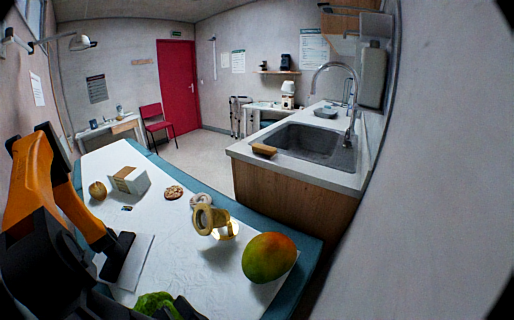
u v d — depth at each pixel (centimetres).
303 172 48.3
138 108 237.5
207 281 34.6
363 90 33.8
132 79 211.7
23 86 22.9
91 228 24.3
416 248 8.0
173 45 255.6
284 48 202.0
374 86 31.8
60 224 8.0
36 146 9.7
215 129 351.9
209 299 30.0
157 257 39.0
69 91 129.8
